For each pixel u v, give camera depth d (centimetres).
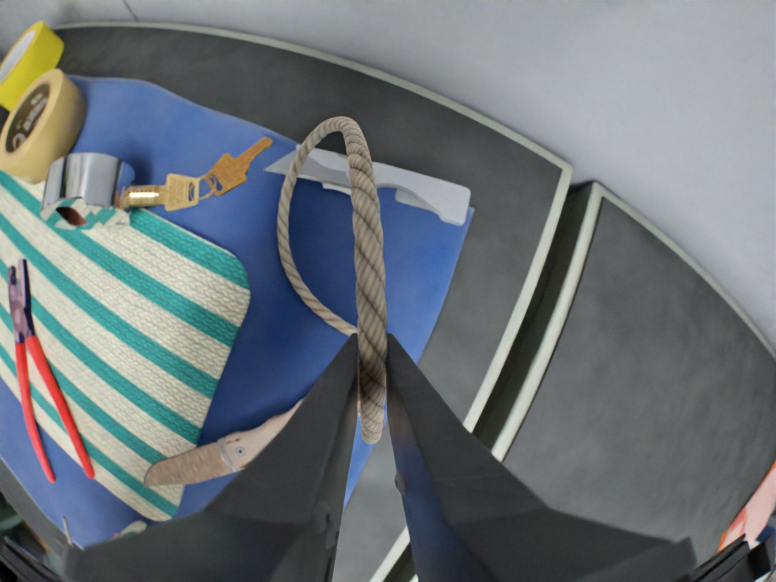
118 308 20.8
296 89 23.2
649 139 17.4
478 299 23.0
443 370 22.6
